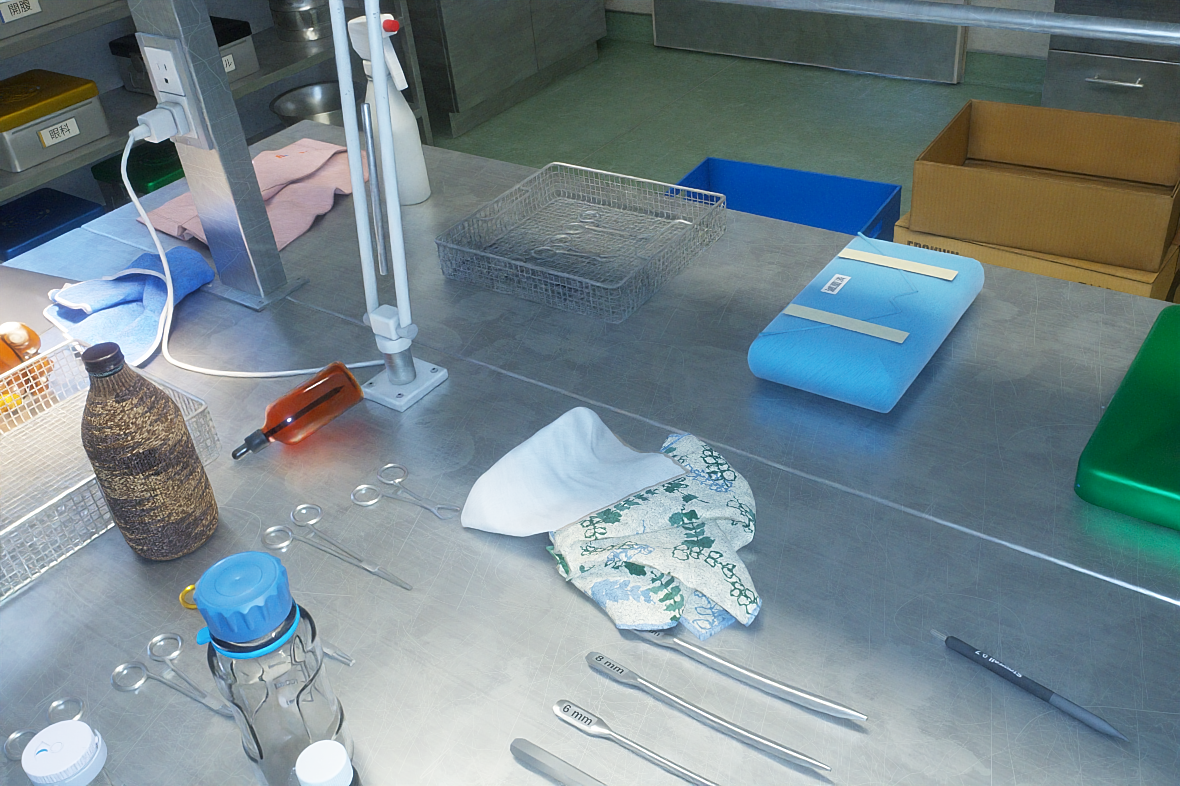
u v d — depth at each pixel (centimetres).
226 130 119.3
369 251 105.0
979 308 113.4
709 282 123.2
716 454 93.3
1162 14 292.6
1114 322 109.0
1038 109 238.1
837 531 88.6
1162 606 79.0
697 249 129.1
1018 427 97.1
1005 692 74.3
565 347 115.1
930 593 82.2
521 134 392.0
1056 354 105.5
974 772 69.6
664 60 441.6
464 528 93.3
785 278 122.3
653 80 424.0
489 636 83.0
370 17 92.2
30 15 261.6
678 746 73.3
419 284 129.5
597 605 84.5
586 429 97.4
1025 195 213.3
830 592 83.3
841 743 72.3
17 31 260.3
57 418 113.0
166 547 92.0
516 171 153.7
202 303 130.9
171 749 77.3
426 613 85.6
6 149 266.2
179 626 87.1
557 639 82.1
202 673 82.8
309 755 67.4
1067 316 110.6
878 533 88.0
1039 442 95.2
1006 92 379.8
